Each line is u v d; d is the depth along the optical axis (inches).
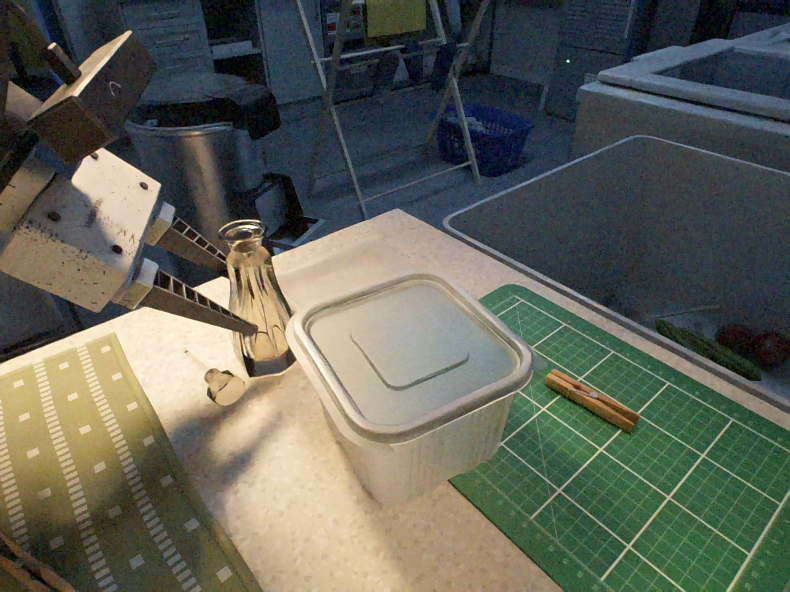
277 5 131.89
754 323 37.76
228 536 12.62
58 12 120.90
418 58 101.76
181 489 13.51
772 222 34.71
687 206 38.55
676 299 41.67
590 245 41.43
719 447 14.51
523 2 176.20
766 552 12.11
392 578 11.79
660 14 123.79
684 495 13.31
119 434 15.00
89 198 12.95
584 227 39.52
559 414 15.51
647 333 20.55
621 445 14.59
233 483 13.81
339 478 13.91
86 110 9.67
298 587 11.64
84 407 15.89
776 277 35.65
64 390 16.47
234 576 11.71
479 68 192.63
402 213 26.45
